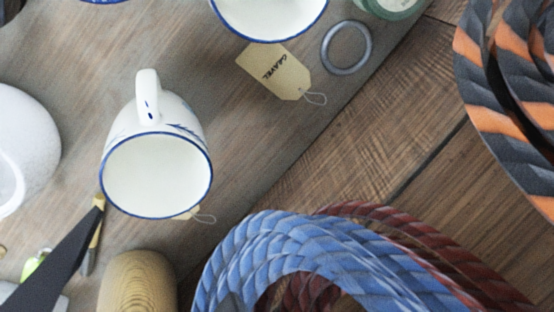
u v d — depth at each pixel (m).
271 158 0.410
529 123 0.119
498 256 0.208
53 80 0.307
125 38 0.311
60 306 0.397
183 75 0.340
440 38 0.353
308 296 0.161
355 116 0.391
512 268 0.198
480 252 0.218
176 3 0.312
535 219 0.203
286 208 0.392
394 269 0.110
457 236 0.236
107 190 0.249
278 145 0.405
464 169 0.260
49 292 0.053
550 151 0.107
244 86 0.363
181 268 0.446
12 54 0.287
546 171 0.085
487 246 0.216
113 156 0.285
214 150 0.384
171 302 0.370
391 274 0.096
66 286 0.408
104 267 0.411
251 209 0.439
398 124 0.337
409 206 0.280
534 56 0.116
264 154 0.405
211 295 0.142
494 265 0.206
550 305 0.173
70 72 0.308
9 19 0.239
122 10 0.301
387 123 0.349
